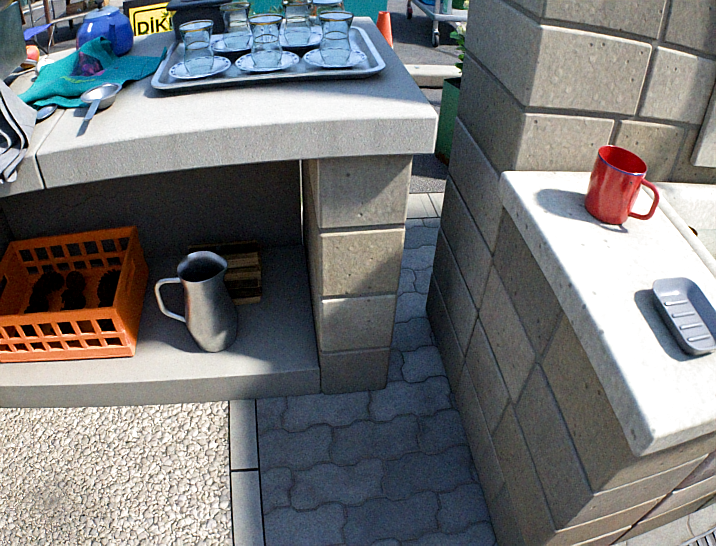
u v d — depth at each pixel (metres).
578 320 0.613
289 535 0.984
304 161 1.206
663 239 0.703
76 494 0.998
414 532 0.997
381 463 1.117
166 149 0.713
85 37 0.899
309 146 0.751
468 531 0.997
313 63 0.835
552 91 0.723
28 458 1.044
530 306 0.797
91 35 0.897
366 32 1.057
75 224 1.314
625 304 0.598
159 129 0.700
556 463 0.718
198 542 0.955
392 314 1.076
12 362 1.130
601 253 0.669
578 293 0.613
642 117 0.776
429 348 1.361
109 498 1.003
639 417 0.485
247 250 1.372
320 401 1.232
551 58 0.683
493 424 0.983
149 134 0.693
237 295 1.290
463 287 1.116
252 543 0.963
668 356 0.537
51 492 0.989
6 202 1.212
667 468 0.618
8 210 1.231
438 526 1.007
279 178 1.336
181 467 1.081
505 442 0.921
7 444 1.061
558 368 0.711
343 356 1.146
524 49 0.701
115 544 0.926
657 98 0.745
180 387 1.159
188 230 1.400
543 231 0.700
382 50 0.963
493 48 0.809
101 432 1.125
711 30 0.652
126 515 0.980
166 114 0.737
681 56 0.688
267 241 1.471
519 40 0.711
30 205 1.239
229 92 0.794
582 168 0.836
